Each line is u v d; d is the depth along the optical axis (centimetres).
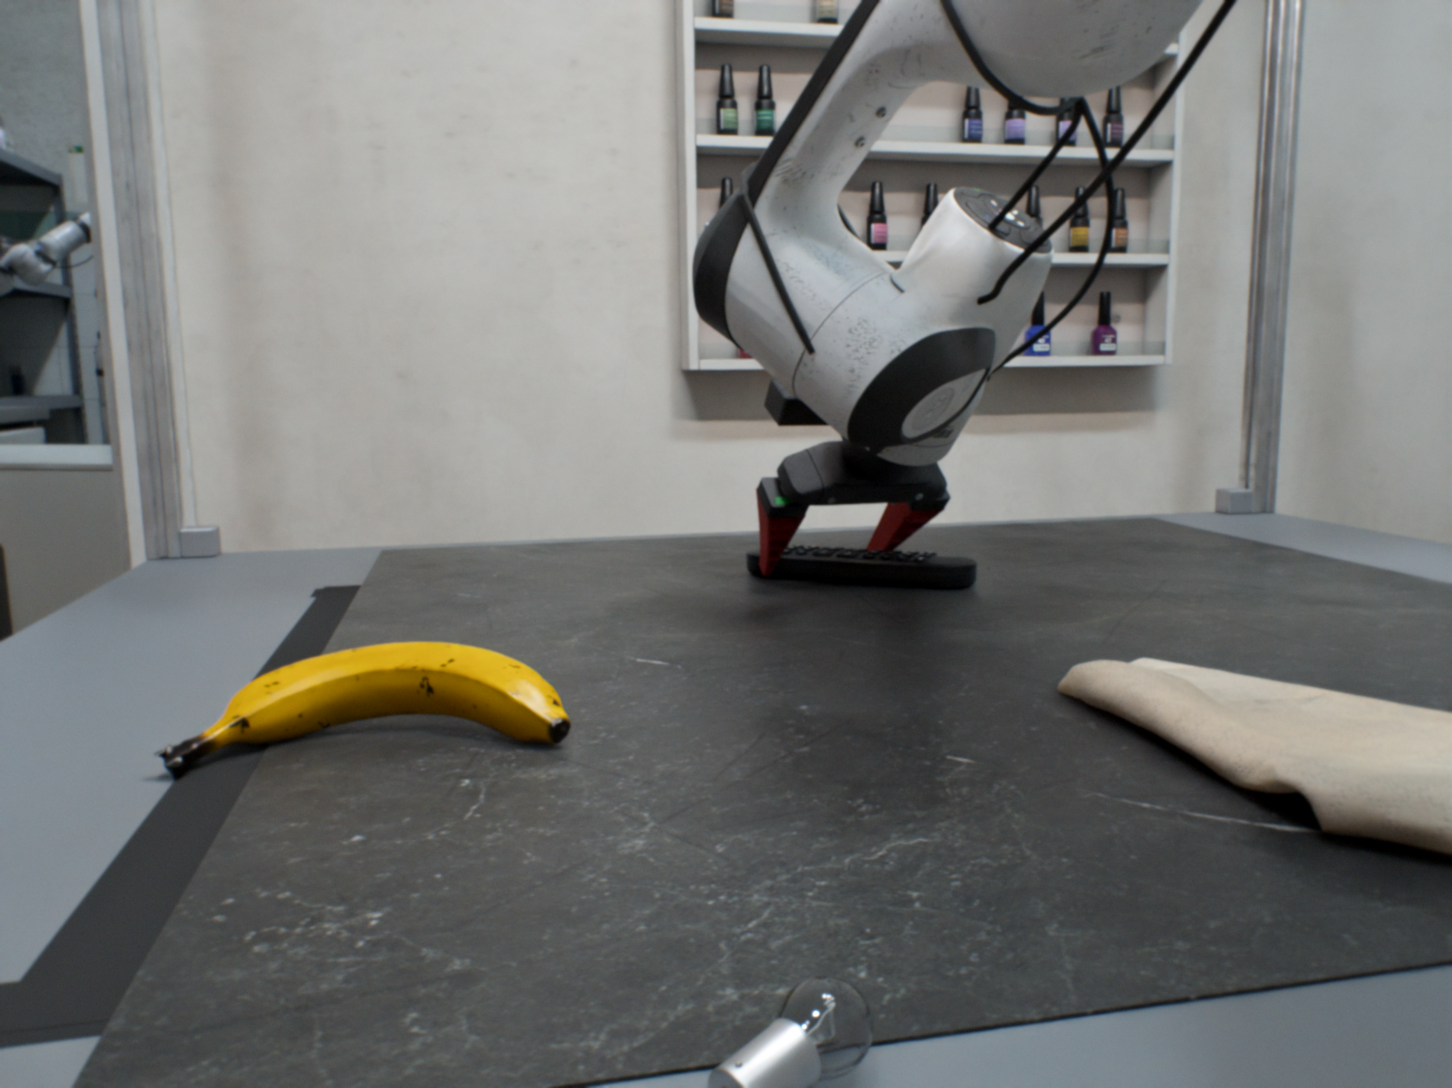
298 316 126.7
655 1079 27.5
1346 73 149.9
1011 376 145.9
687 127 127.1
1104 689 54.0
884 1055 28.3
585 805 44.4
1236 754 44.9
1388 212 154.2
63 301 441.9
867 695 58.9
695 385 137.3
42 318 441.2
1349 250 153.8
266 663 67.3
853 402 64.7
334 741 52.5
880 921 34.9
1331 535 112.8
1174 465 152.8
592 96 130.0
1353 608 78.5
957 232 66.4
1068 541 109.9
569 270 132.2
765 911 35.6
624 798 45.1
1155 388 150.5
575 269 132.3
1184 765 48.2
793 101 134.3
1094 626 74.0
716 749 50.8
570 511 136.3
